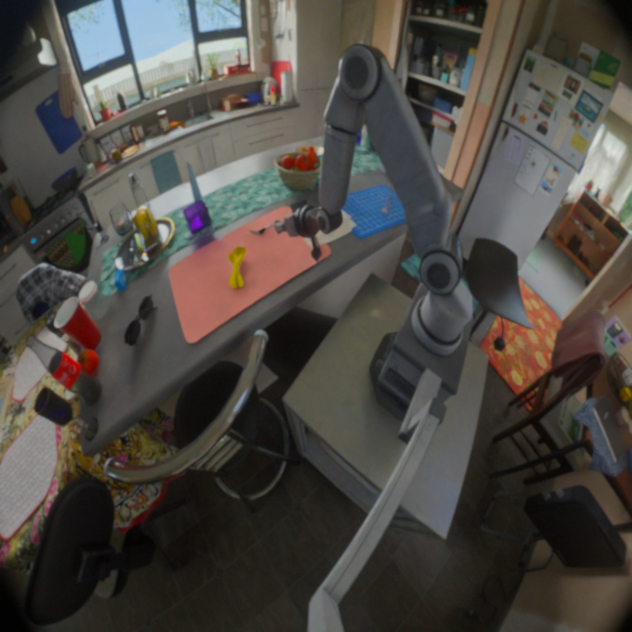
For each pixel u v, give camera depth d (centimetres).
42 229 96.2
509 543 89.4
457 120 148.6
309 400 59.7
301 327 93.9
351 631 74.2
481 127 124.4
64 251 113.6
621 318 106.8
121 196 134.8
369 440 54.7
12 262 83.8
